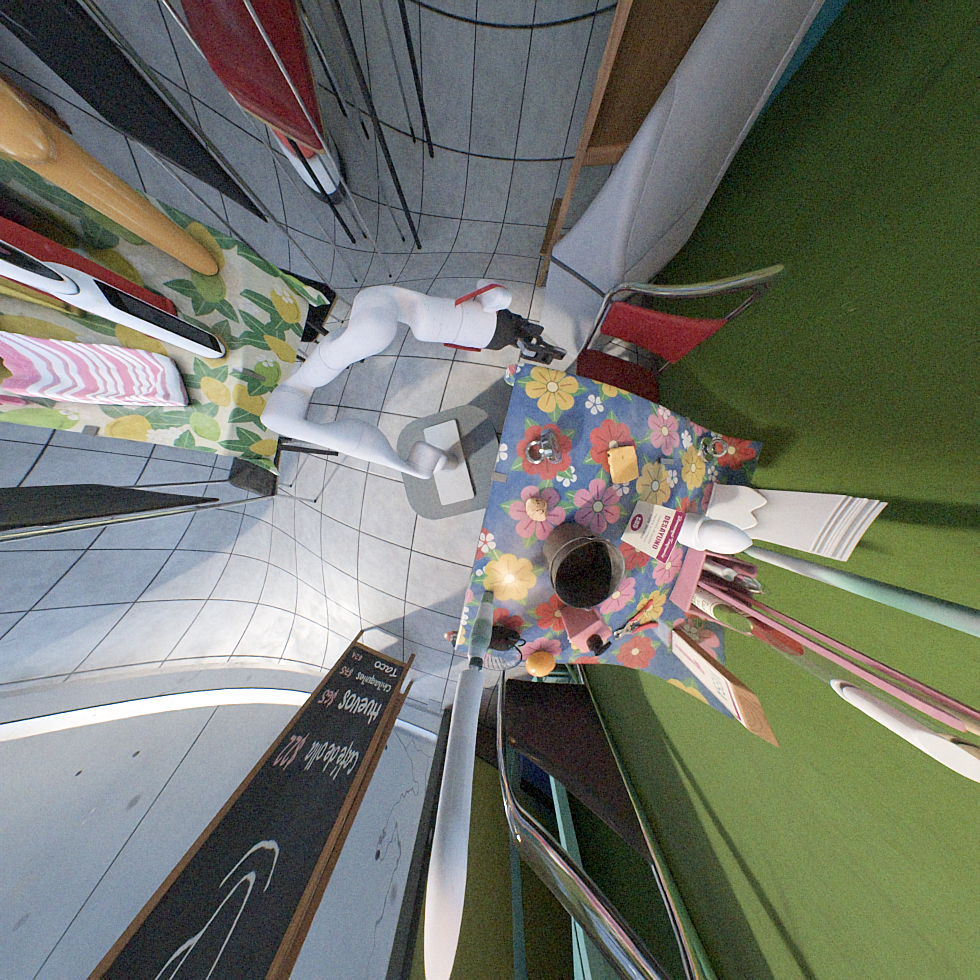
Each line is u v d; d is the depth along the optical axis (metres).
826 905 0.459
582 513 0.479
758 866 0.507
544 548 0.465
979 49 0.568
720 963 0.586
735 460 0.440
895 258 0.487
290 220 1.416
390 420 1.298
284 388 0.301
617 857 0.777
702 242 0.878
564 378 0.486
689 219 0.516
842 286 0.510
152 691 1.421
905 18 0.695
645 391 0.747
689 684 0.442
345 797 0.771
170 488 1.469
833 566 0.404
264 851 0.742
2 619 1.488
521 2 1.277
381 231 1.357
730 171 0.923
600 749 0.470
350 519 1.312
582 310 0.794
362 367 1.324
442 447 0.954
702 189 0.492
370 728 0.855
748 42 0.408
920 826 0.392
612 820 0.426
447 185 1.313
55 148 0.489
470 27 1.302
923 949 0.413
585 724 0.495
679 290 0.381
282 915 0.703
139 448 1.486
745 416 0.532
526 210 1.258
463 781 0.143
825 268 0.543
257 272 0.589
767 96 0.468
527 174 1.261
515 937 0.858
